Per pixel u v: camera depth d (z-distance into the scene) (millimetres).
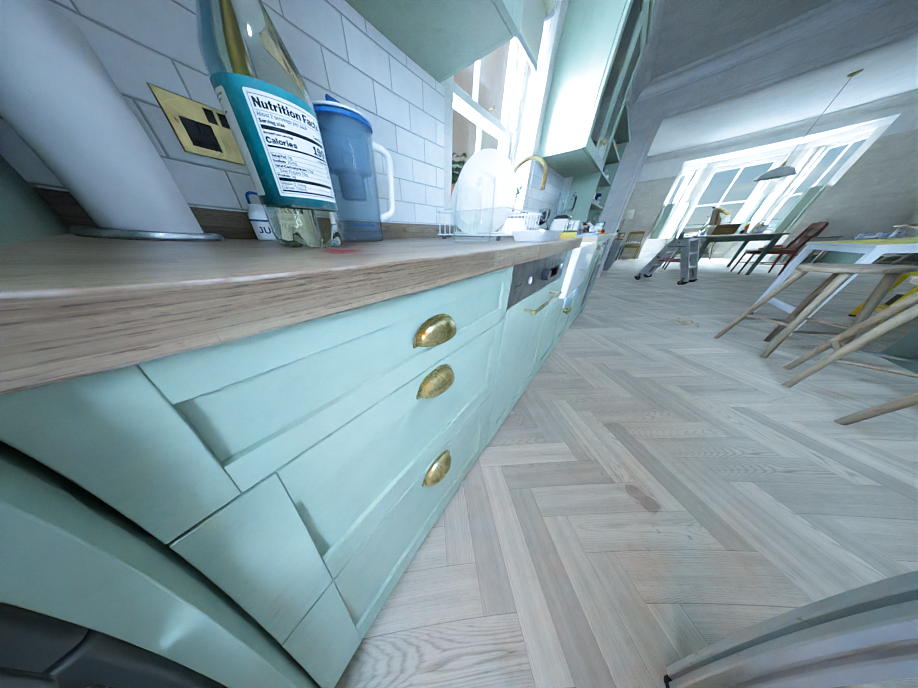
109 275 125
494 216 811
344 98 638
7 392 99
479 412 651
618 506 809
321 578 311
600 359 1696
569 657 550
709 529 774
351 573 366
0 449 118
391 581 502
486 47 709
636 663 553
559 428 1099
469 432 657
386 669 531
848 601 317
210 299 127
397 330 287
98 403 126
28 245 217
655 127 3620
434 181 969
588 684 527
